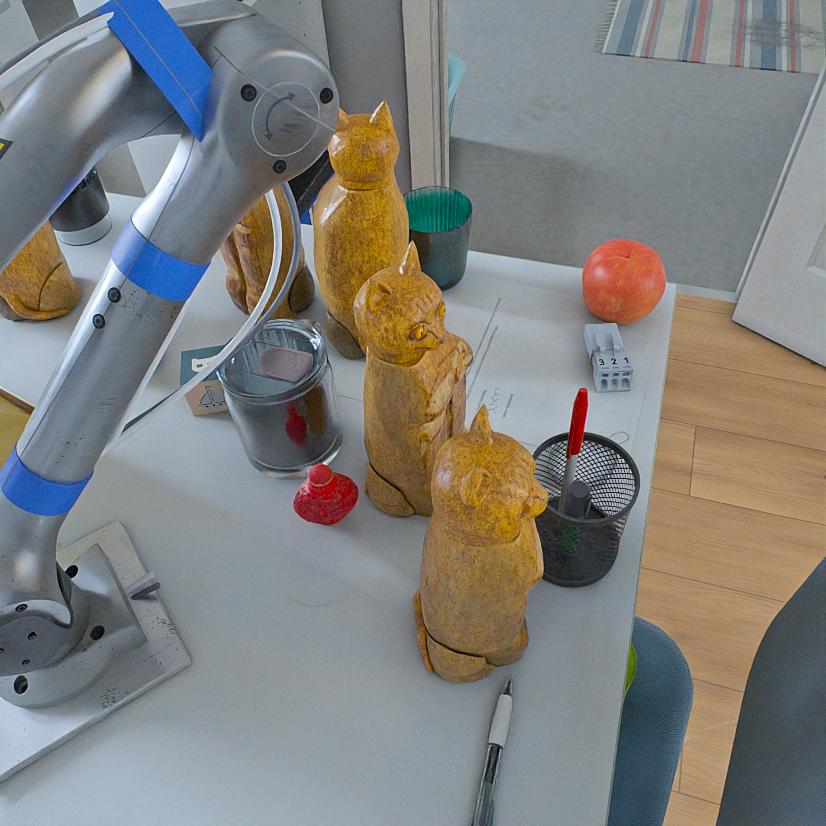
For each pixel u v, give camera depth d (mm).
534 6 2969
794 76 2537
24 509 440
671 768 761
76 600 528
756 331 1759
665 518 1459
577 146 2312
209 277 840
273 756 512
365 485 642
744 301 1734
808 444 1559
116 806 496
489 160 2281
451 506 373
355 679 544
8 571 447
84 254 875
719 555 1403
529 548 412
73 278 848
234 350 505
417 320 458
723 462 1538
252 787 500
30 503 438
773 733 555
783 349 1733
